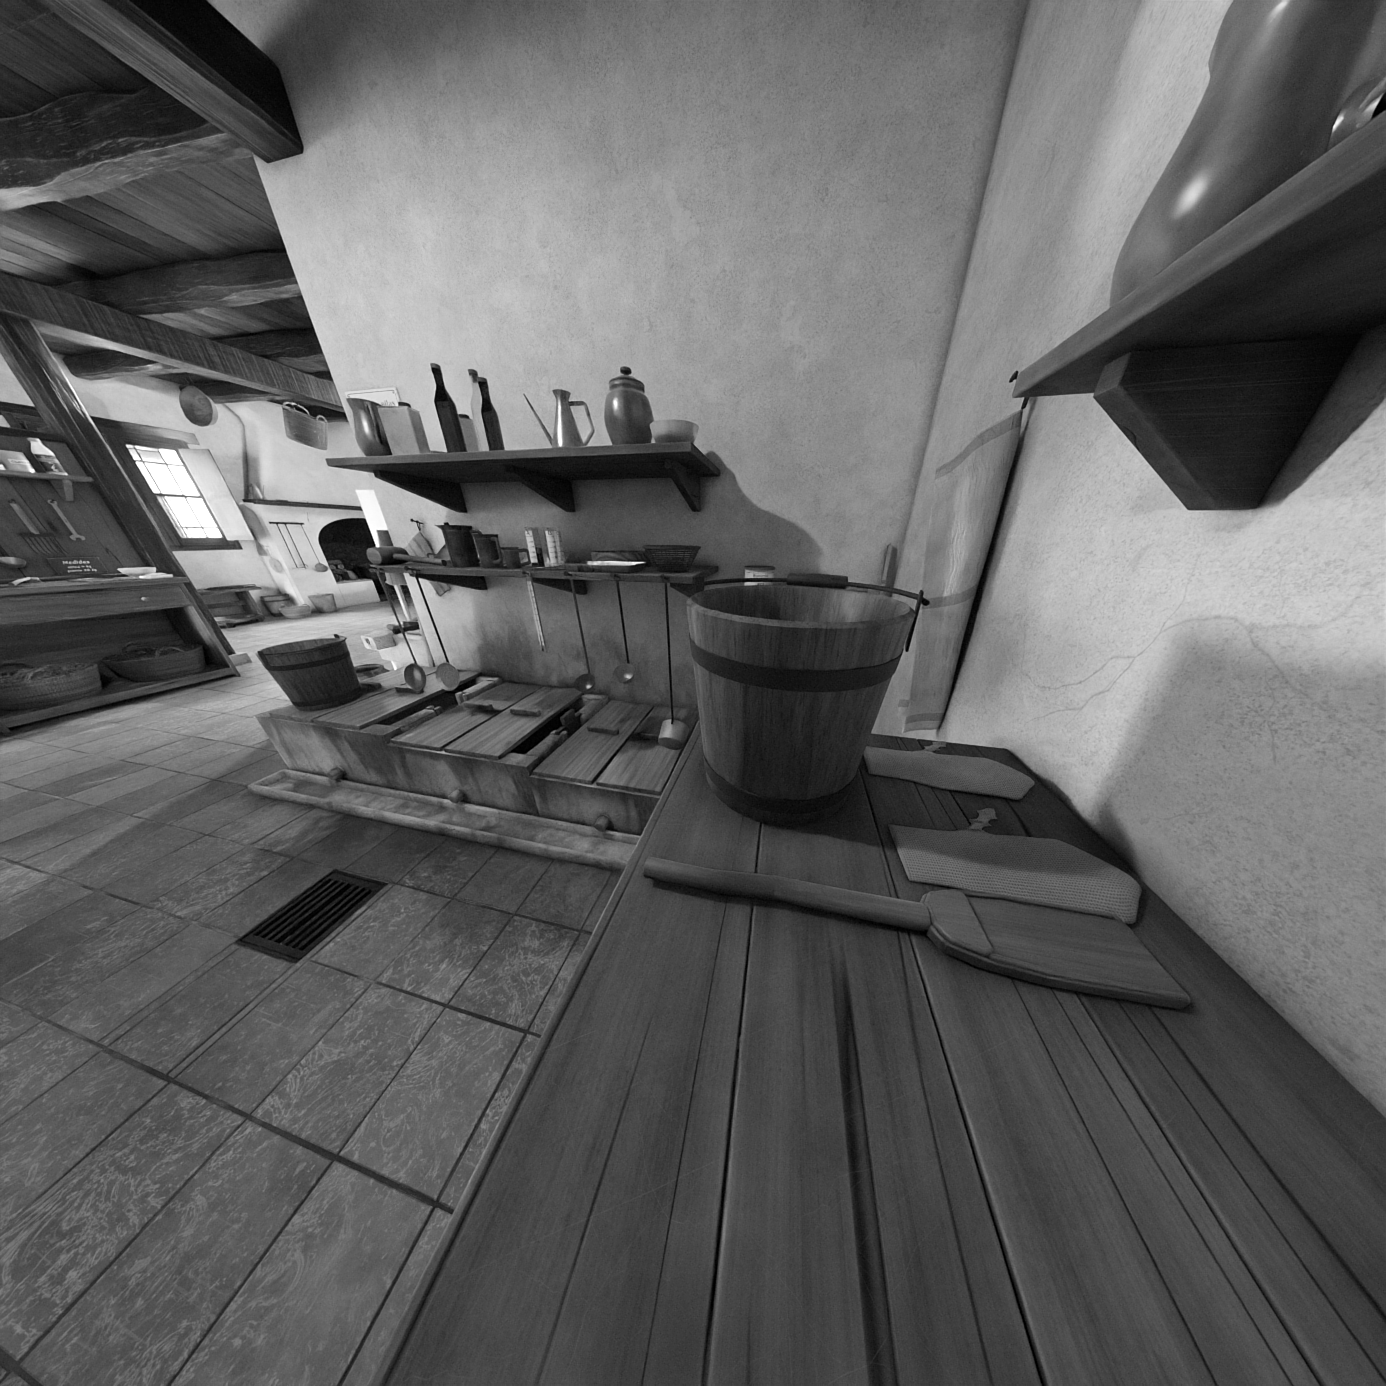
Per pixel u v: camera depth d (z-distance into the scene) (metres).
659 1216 0.199
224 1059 0.813
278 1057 0.817
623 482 1.493
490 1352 0.166
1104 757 0.465
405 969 0.984
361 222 1.309
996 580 0.741
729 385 1.276
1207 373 0.305
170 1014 0.888
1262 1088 0.248
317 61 1.152
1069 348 0.331
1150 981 0.294
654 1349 0.167
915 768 0.574
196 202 1.902
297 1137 0.710
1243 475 0.326
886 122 0.960
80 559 2.498
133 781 1.714
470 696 1.877
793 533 1.433
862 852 0.431
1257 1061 0.261
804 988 0.300
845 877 0.399
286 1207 0.635
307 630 4.395
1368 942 0.253
